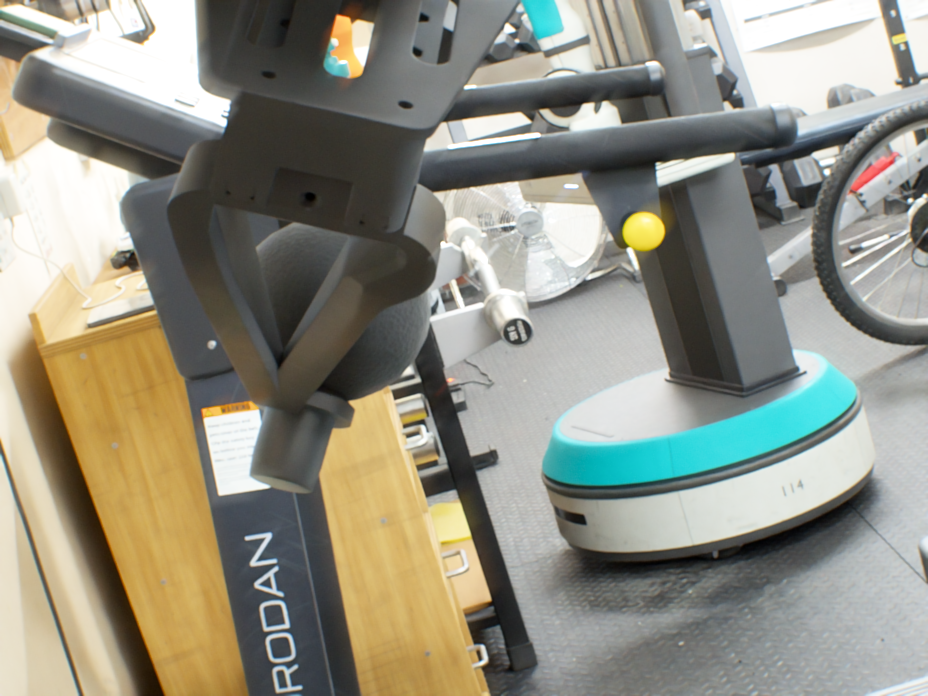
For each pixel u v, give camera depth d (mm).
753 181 6626
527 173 1839
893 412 4371
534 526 4287
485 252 4101
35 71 1845
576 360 5651
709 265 3791
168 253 1821
